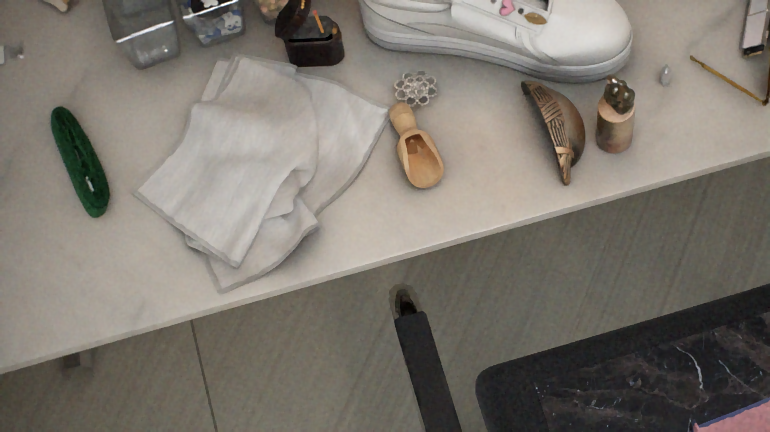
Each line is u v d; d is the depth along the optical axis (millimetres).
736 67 1189
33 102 1218
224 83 1208
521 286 1945
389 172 1165
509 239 1976
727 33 1205
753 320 1405
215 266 1136
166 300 1127
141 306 1127
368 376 1902
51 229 1162
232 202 1139
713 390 1376
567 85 1191
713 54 1196
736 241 1954
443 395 1154
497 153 1166
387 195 1156
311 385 1901
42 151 1196
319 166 1169
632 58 1199
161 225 1157
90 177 1172
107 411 1901
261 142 1153
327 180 1164
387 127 1183
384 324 1933
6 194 1180
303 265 1133
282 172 1127
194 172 1171
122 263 1144
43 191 1178
